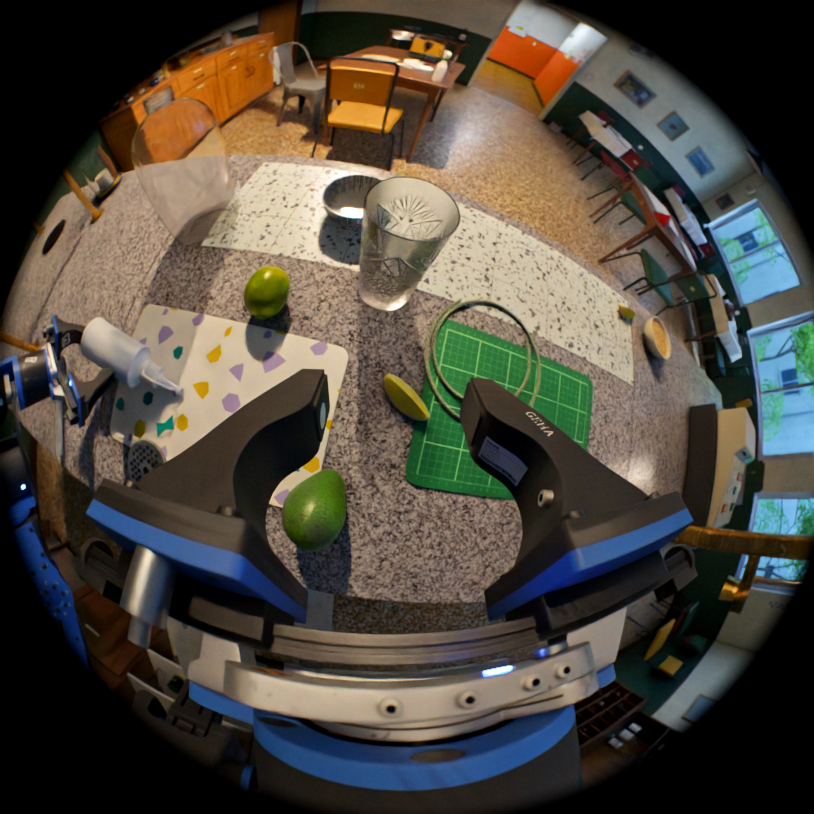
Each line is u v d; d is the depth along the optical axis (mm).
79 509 685
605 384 445
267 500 72
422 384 353
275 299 275
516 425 79
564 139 2391
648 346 493
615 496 57
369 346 341
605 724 522
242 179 314
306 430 80
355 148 1443
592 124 1616
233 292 302
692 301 1290
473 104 1966
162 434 254
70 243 174
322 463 311
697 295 1197
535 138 2117
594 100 1558
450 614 1248
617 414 447
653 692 734
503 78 2620
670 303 1503
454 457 350
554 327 423
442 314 366
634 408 467
